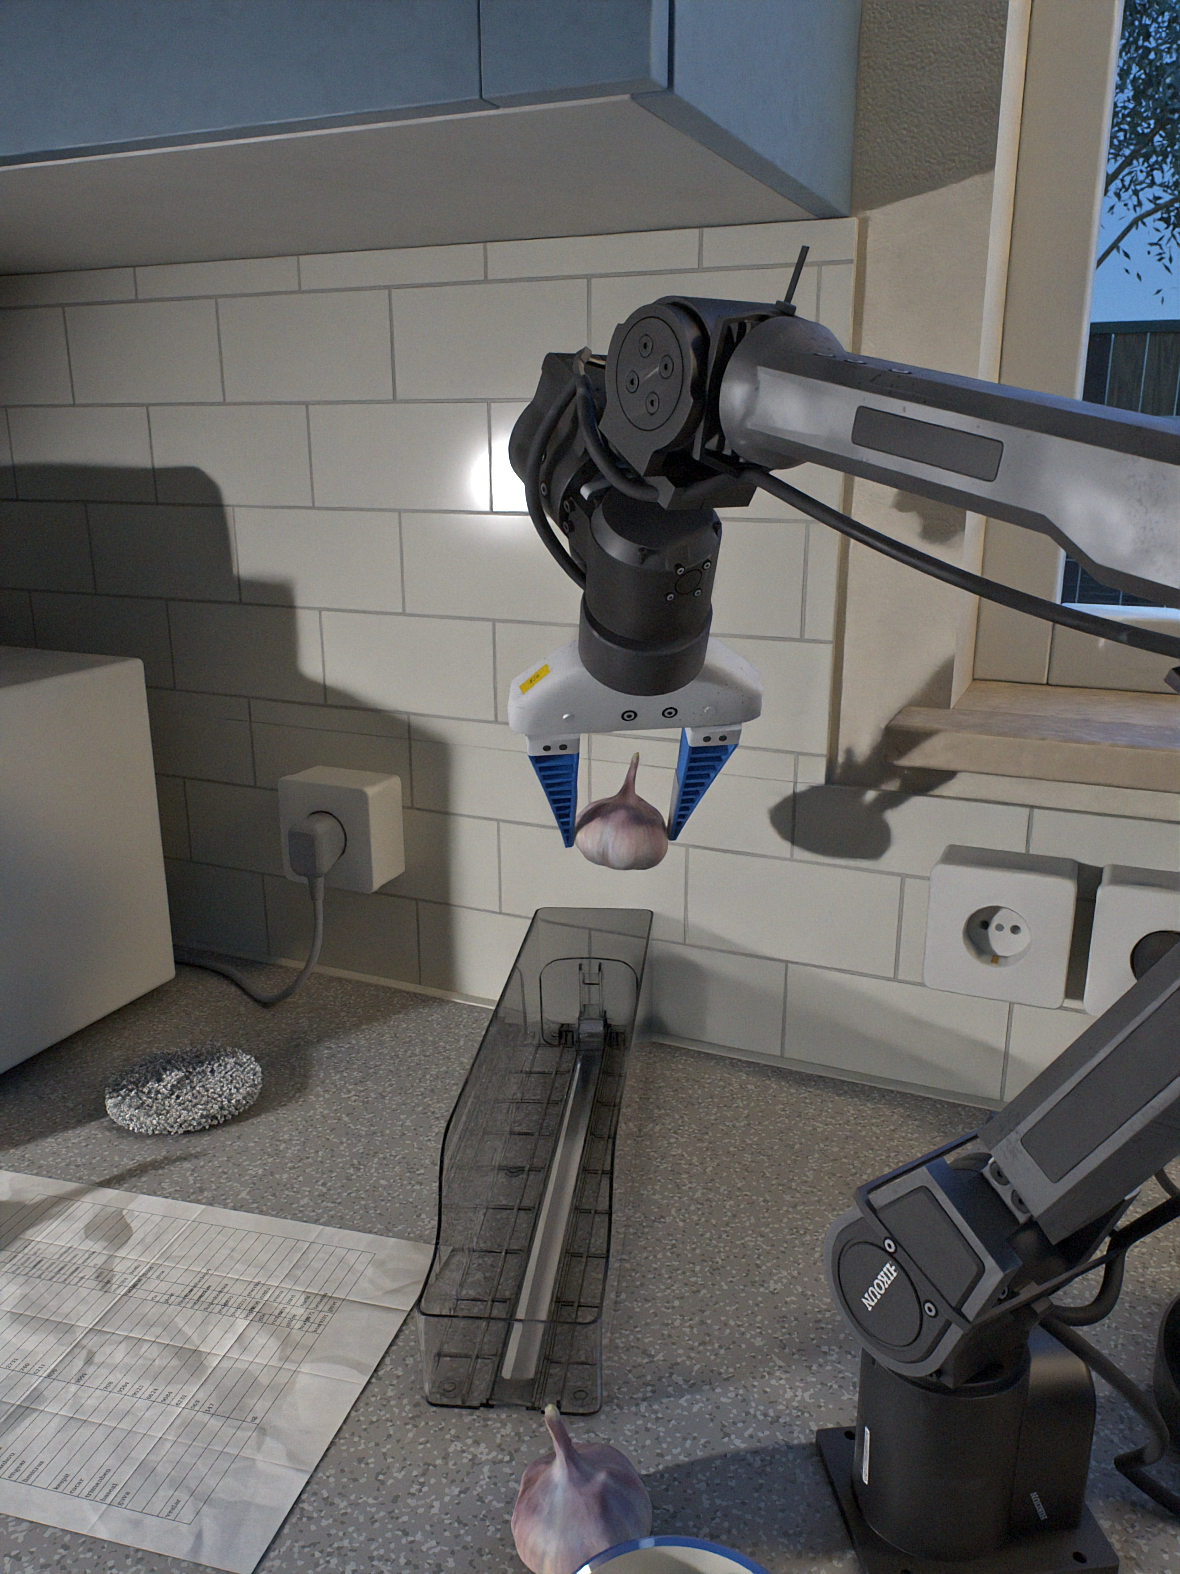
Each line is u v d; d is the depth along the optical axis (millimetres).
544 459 565
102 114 543
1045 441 364
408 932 989
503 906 945
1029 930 741
